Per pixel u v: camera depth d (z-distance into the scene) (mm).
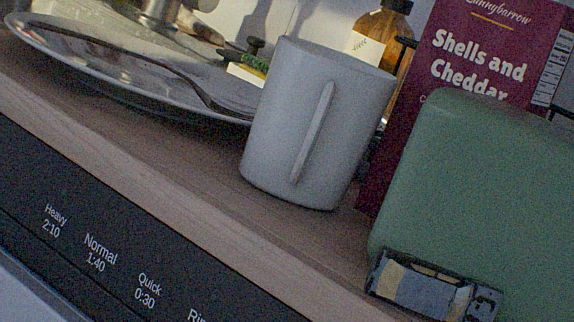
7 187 851
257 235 679
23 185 840
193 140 865
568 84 1014
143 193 740
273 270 668
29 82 853
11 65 885
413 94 819
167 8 1423
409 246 682
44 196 823
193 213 711
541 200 644
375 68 828
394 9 1271
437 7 812
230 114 974
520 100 773
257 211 730
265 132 783
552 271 640
